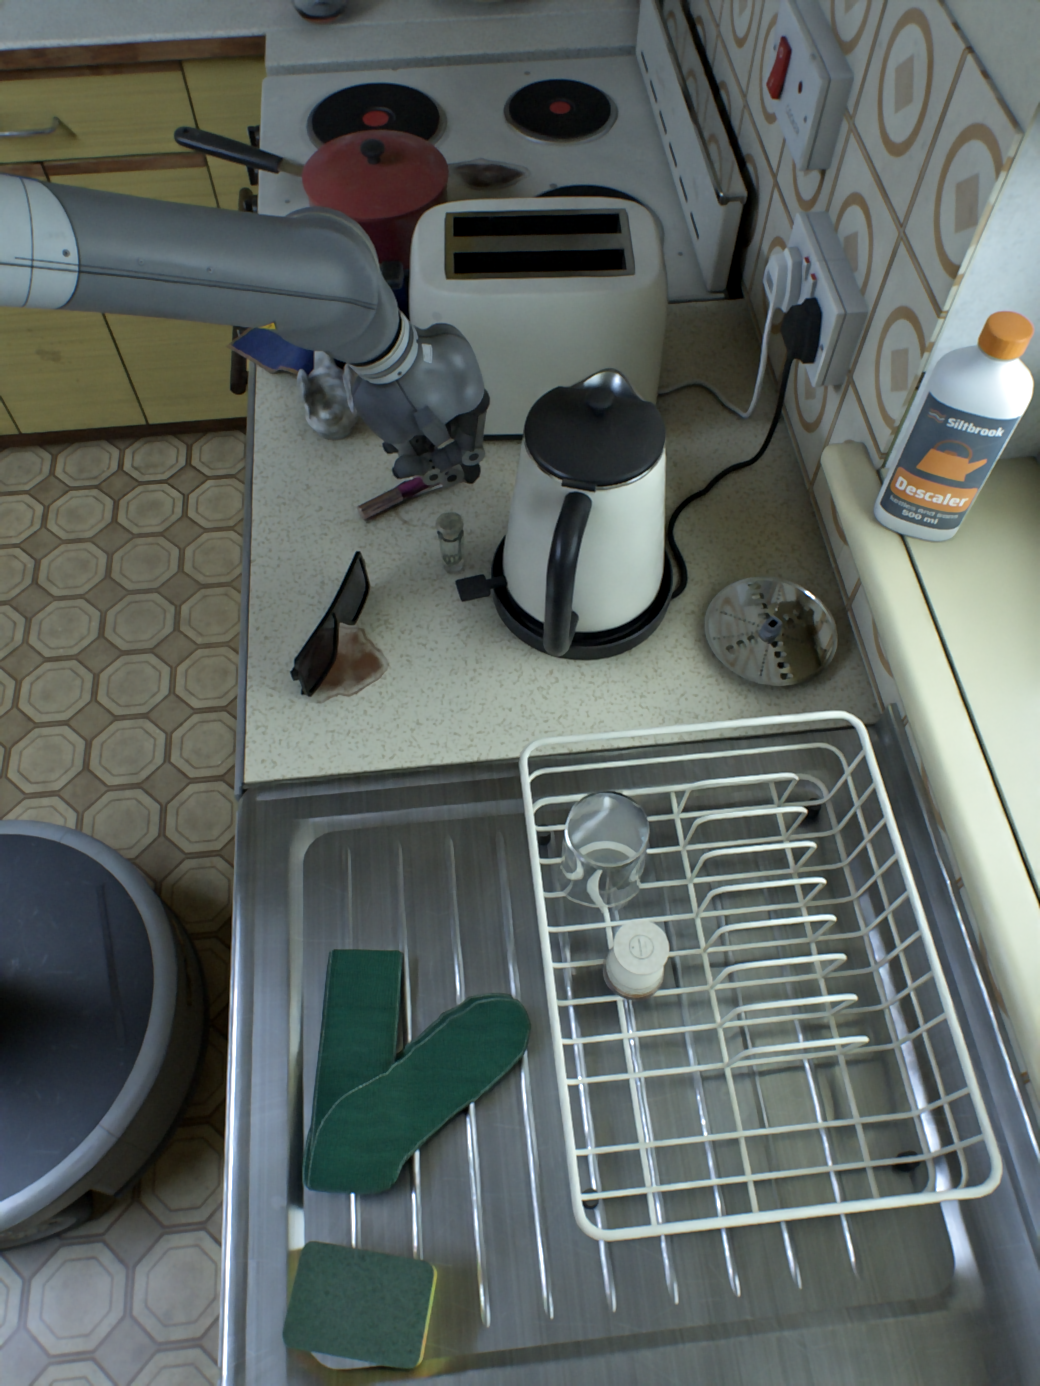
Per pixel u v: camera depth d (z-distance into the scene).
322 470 1.141
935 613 0.862
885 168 0.870
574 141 1.449
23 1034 1.456
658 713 0.986
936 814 0.884
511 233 1.079
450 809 0.938
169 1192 1.595
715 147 1.223
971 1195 0.669
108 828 1.900
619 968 0.814
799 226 0.994
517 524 0.940
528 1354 0.729
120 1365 1.481
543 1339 0.737
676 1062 0.832
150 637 2.112
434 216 1.062
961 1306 0.742
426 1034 0.834
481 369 1.069
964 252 0.756
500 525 1.102
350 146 1.262
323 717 0.983
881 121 0.869
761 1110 0.812
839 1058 0.813
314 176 1.243
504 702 0.992
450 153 1.441
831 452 0.956
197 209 0.697
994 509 0.918
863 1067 0.831
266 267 0.716
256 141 1.552
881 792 0.813
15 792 1.936
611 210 1.065
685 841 0.882
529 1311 0.745
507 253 1.035
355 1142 0.766
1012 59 0.685
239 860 0.911
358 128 1.457
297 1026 0.844
